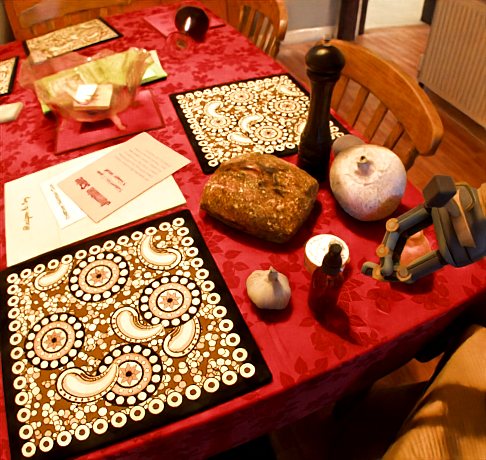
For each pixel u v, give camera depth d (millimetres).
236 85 910
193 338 480
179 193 657
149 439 402
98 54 1109
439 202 293
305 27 2862
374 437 730
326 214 620
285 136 760
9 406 418
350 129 781
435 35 1917
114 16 1373
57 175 705
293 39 2888
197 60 1029
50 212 639
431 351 728
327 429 1077
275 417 529
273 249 576
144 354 467
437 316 493
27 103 925
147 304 515
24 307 513
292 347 472
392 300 510
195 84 930
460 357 524
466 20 1680
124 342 478
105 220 621
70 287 535
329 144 612
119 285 536
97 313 506
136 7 1912
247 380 442
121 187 671
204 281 537
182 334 484
